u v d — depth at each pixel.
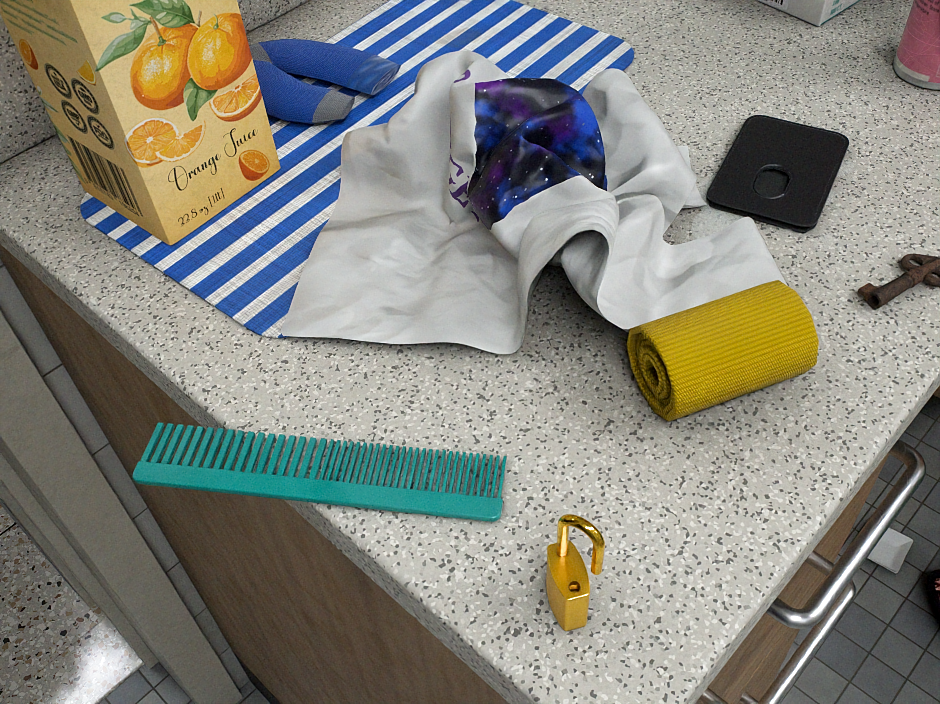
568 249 0.447
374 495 0.418
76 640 1.302
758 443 0.430
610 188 0.508
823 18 0.658
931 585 1.248
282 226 0.548
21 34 0.488
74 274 0.533
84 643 1.294
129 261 0.538
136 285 0.524
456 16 0.696
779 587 0.398
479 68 0.505
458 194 0.514
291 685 0.937
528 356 0.473
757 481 0.417
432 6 0.708
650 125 0.501
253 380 0.473
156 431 0.450
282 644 0.803
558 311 0.493
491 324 0.483
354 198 0.556
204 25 0.488
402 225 0.526
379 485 0.427
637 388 0.456
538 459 0.431
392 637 0.485
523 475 0.426
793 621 0.451
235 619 0.943
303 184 0.573
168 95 0.490
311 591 0.568
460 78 0.499
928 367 0.454
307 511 0.437
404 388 0.464
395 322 0.485
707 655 0.366
